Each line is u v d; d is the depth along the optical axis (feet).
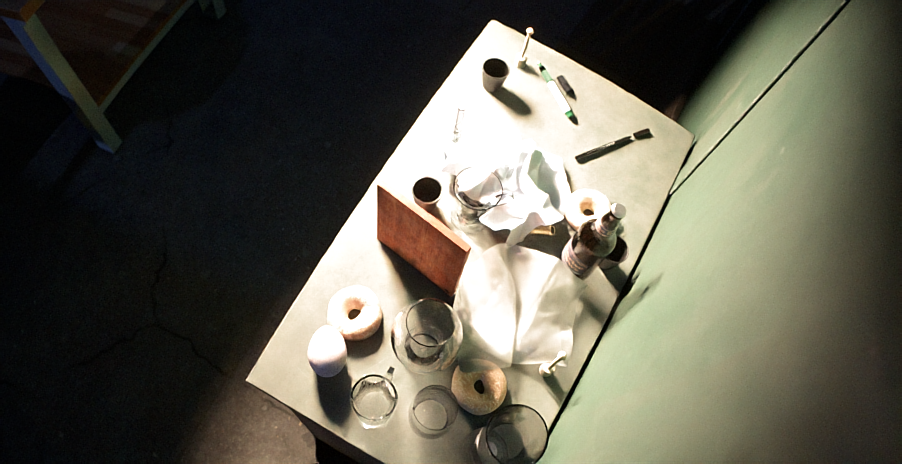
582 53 6.826
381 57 6.803
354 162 6.719
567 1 6.877
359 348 3.504
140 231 6.672
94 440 6.545
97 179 6.711
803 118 1.735
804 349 1.176
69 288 6.637
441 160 3.490
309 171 6.712
